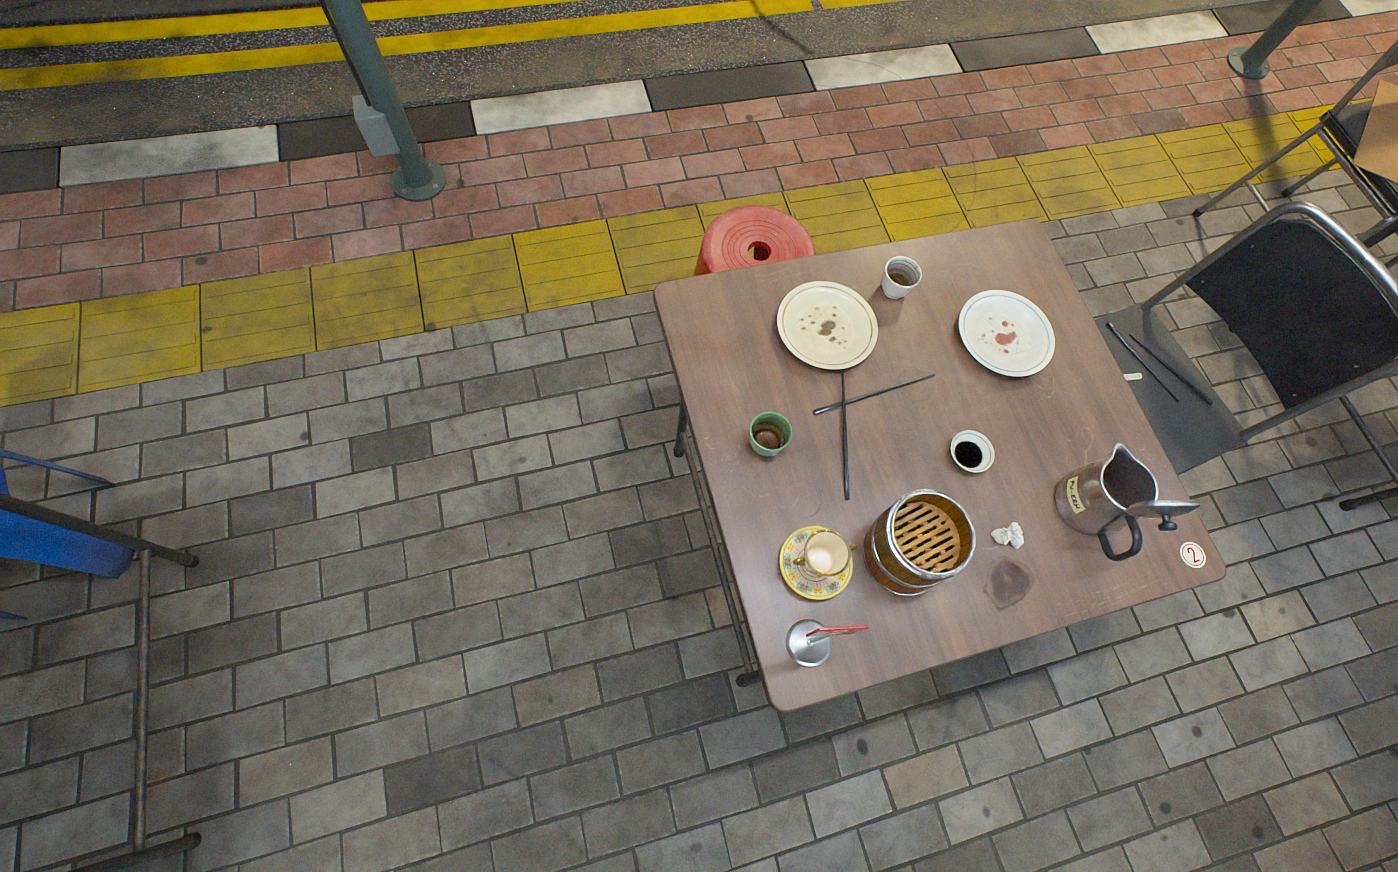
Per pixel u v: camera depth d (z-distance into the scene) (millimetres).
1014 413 1182
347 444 1825
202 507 1729
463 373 1929
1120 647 1815
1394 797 1740
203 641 1618
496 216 2138
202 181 2086
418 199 2121
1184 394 1563
